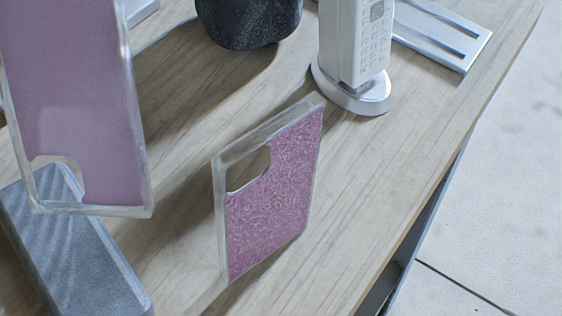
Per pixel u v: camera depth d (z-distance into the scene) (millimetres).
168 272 546
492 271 1557
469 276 1547
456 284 1540
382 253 565
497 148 1754
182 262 551
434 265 1559
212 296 536
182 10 710
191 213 577
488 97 667
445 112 651
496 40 710
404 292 1519
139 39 685
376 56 616
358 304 563
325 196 593
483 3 741
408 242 1235
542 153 1753
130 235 562
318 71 657
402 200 594
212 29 645
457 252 1581
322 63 649
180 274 545
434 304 1505
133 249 555
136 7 686
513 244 1599
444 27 699
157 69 663
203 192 589
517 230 1620
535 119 1815
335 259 560
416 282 1534
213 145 617
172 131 623
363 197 594
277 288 543
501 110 1826
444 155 623
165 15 705
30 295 527
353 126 636
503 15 732
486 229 1618
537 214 1648
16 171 591
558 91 1877
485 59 693
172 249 557
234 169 604
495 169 1717
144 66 665
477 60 692
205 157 609
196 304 532
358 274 553
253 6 609
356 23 569
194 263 552
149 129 623
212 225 572
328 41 620
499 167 1721
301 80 664
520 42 711
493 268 1561
